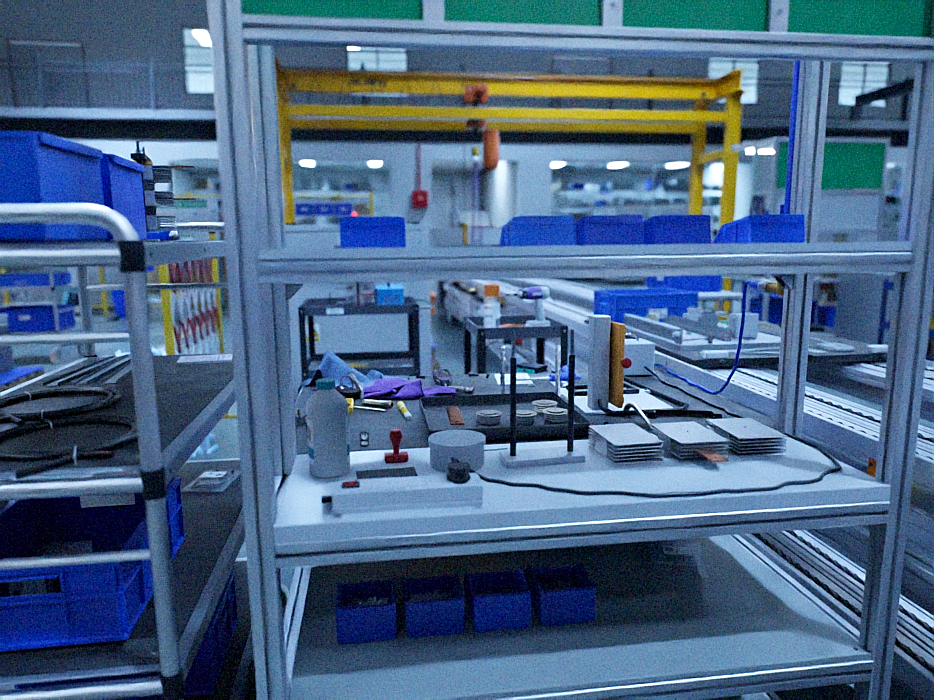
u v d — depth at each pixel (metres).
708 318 2.866
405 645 1.231
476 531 1.045
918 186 1.060
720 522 1.115
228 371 1.743
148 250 0.984
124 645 1.133
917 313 1.089
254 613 1.018
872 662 1.193
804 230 1.232
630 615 1.321
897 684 1.402
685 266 1.034
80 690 1.036
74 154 1.055
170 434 1.183
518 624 1.273
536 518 1.056
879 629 1.183
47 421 1.232
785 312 1.412
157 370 1.765
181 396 1.469
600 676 1.139
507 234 1.211
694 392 1.821
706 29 0.980
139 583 1.224
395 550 1.033
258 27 0.894
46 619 1.114
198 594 1.294
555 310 4.192
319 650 1.218
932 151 1.045
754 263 1.049
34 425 1.209
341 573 1.497
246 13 0.892
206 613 1.240
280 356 1.254
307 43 0.916
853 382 2.395
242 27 0.887
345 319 4.496
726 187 8.869
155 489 0.994
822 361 2.356
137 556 1.015
